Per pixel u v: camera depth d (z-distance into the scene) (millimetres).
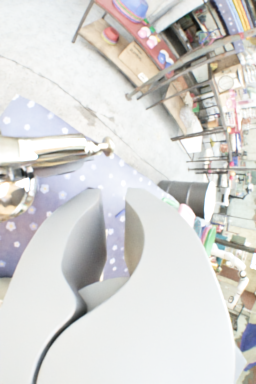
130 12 434
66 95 816
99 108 1032
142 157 1469
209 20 1116
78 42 727
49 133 230
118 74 1094
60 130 244
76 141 51
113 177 355
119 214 374
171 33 1293
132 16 472
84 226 58
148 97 1438
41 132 218
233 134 1333
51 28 517
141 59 858
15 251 202
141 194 81
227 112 1047
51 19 469
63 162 65
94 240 73
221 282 4342
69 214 54
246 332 984
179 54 1464
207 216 1295
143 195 79
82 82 874
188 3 499
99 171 324
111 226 369
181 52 1524
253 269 3697
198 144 1881
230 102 866
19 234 209
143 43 645
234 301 1011
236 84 773
